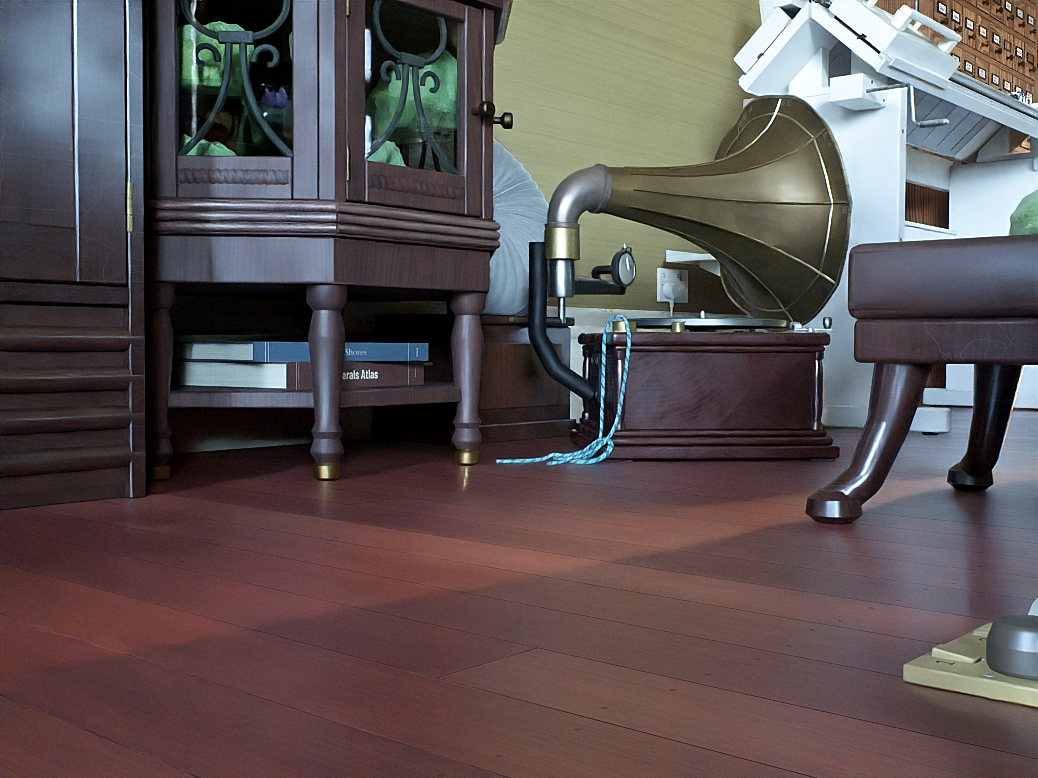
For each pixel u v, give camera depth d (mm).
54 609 713
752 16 2976
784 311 1914
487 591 772
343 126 1364
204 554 902
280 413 1877
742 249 1862
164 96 1341
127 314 1220
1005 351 991
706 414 1667
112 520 1074
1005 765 455
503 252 1935
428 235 1459
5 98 1118
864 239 2234
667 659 606
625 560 886
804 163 1811
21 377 1132
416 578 814
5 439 1135
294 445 1881
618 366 1646
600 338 1724
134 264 1219
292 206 1344
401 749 469
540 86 2362
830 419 2285
